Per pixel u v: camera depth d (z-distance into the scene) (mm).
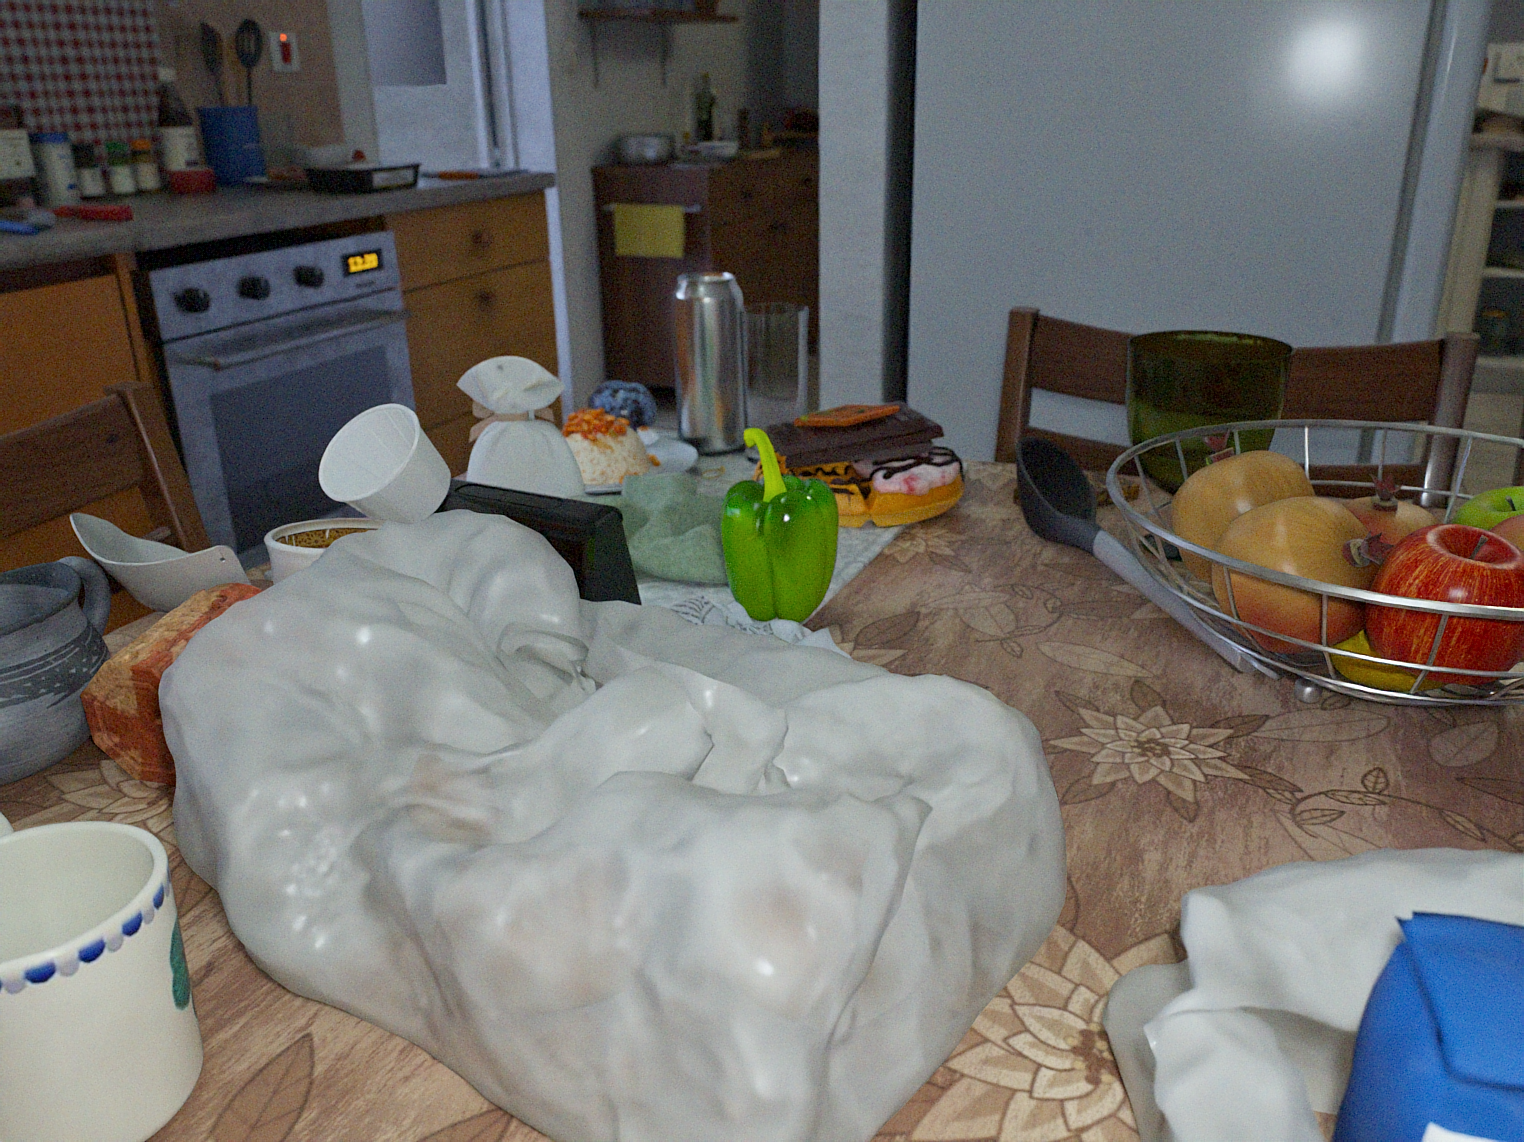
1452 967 289
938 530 1002
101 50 2422
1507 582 580
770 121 5432
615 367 4477
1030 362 1242
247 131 2629
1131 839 593
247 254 2117
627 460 1102
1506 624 582
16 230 1805
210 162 2638
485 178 2749
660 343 4372
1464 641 588
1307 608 638
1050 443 1006
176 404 2013
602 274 4368
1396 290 1523
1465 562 587
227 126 2603
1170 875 566
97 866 459
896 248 1835
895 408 1033
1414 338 1523
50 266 1817
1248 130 1516
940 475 1012
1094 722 701
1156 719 703
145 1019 418
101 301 1880
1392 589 610
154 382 2018
